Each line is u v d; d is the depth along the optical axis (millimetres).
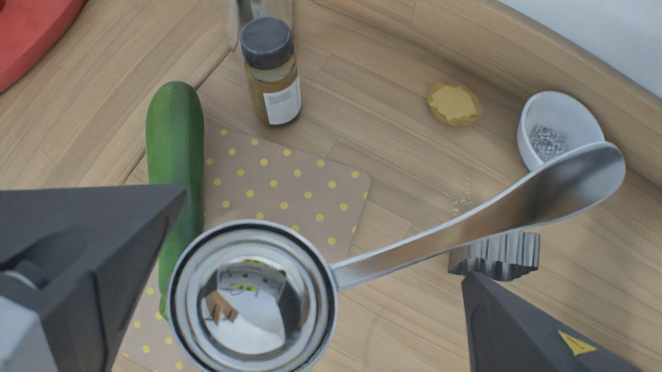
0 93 389
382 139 368
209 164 351
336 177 348
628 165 360
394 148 364
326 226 331
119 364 282
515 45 338
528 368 68
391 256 96
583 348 71
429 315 306
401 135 370
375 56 406
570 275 318
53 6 440
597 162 119
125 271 63
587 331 296
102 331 57
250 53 279
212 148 357
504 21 324
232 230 94
